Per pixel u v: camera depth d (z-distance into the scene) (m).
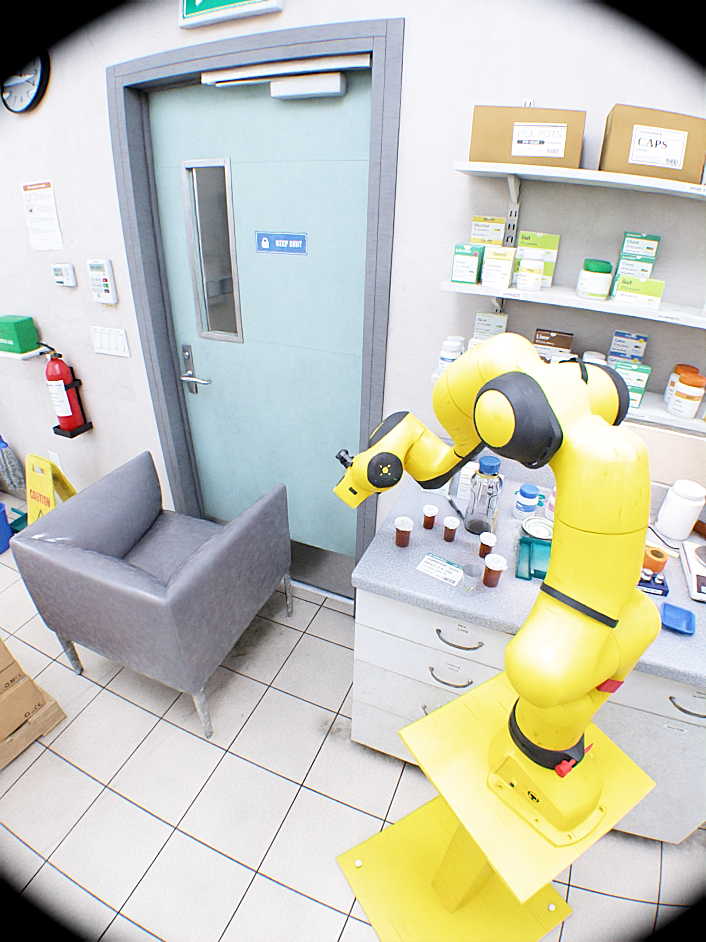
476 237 1.173
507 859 0.661
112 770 1.500
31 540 1.442
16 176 1.667
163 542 1.807
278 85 1.233
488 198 1.165
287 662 1.938
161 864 1.263
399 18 1.006
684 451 1.282
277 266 1.572
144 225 1.599
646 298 0.998
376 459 0.862
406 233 1.284
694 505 1.205
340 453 1.105
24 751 1.514
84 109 1.425
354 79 1.203
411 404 1.536
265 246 1.552
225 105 1.359
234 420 1.980
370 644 1.258
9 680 1.433
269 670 1.902
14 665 1.441
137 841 1.312
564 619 0.556
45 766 1.480
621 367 1.086
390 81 1.093
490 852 0.670
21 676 1.473
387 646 1.236
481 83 1.036
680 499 1.222
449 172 1.167
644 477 0.501
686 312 1.013
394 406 1.563
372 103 1.135
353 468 0.976
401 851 1.332
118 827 1.341
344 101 1.243
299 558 2.252
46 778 1.444
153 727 1.656
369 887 1.242
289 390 1.802
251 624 2.104
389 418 0.917
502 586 1.100
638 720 1.039
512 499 1.424
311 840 1.361
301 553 2.229
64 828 1.312
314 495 2.018
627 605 0.614
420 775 1.554
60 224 1.704
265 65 1.193
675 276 1.088
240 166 1.444
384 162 1.201
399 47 1.044
